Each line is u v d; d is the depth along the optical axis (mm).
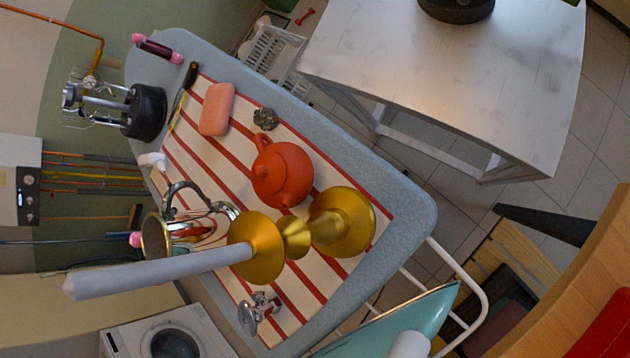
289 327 321
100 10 892
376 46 453
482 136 349
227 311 387
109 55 1091
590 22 567
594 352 103
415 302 245
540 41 286
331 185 305
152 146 554
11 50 614
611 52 519
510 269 612
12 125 802
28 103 836
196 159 447
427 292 248
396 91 430
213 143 424
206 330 1548
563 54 262
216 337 1545
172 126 485
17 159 761
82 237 1592
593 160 617
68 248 1515
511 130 323
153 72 601
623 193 137
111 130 1377
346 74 483
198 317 1606
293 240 183
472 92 359
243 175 381
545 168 289
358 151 292
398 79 429
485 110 347
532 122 303
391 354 180
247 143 381
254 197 367
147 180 557
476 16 333
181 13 1253
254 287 357
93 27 921
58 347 833
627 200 129
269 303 316
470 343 566
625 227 128
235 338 1544
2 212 731
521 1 297
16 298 755
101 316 1143
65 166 1220
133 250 2154
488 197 882
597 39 559
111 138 1407
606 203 568
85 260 1494
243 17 1574
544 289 696
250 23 1639
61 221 1365
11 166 709
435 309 210
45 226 1258
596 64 582
